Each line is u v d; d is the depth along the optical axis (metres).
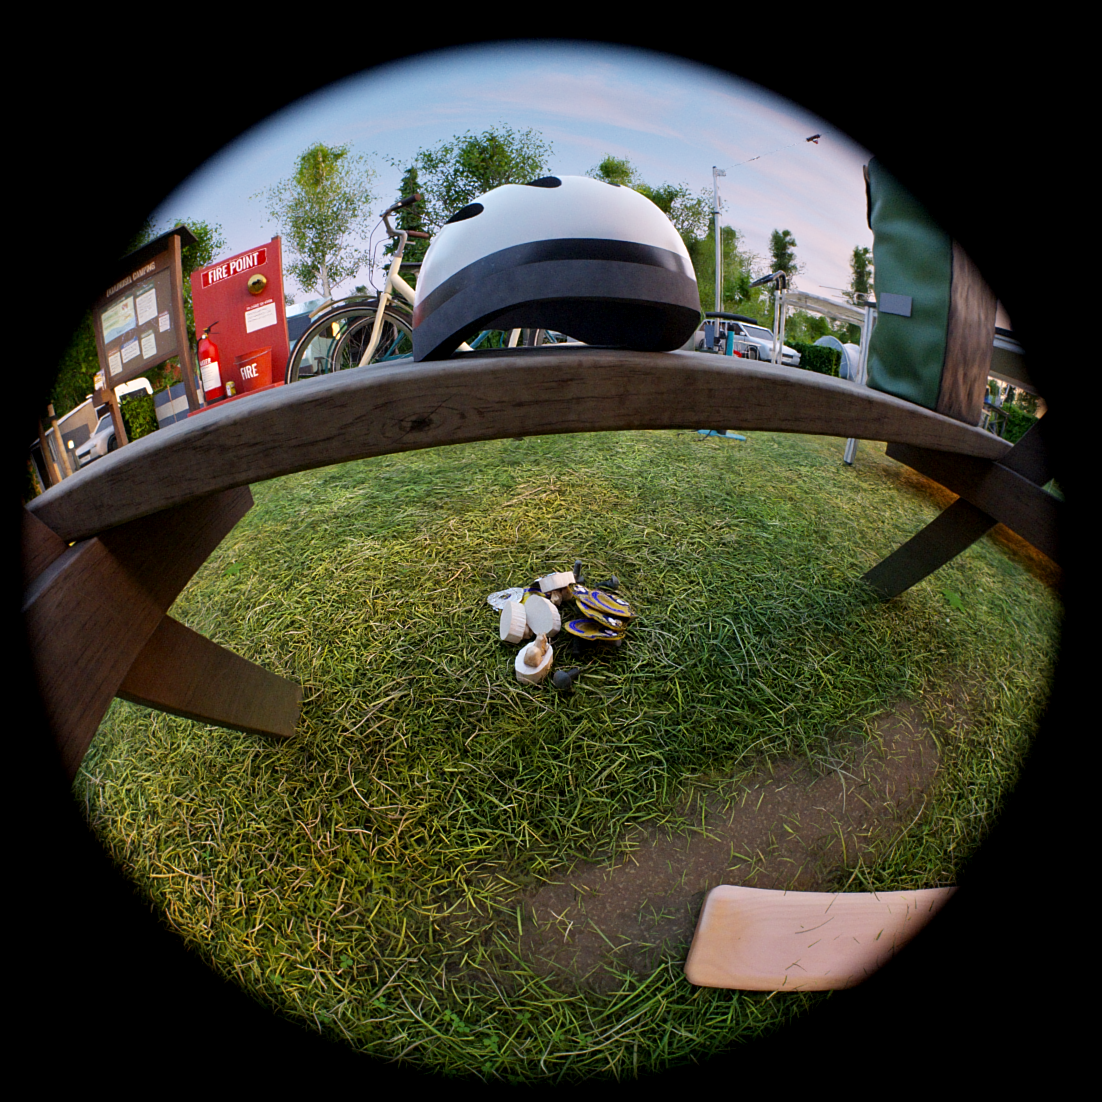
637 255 0.139
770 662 0.527
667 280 0.148
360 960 0.214
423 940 0.245
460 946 0.247
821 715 0.446
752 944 0.209
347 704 0.512
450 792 0.402
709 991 0.186
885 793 0.320
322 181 9.094
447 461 1.423
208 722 0.296
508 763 0.444
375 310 1.280
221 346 1.763
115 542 0.156
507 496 1.119
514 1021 0.179
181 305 1.473
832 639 0.581
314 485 1.311
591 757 0.439
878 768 0.354
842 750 0.395
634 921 0.268
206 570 0.829
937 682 0.439
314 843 0.326
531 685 0.548
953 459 0.402
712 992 0.185
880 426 0.227
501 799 0.396
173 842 0.262
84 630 0.119
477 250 0.155
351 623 0.659
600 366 0.172
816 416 0.210
